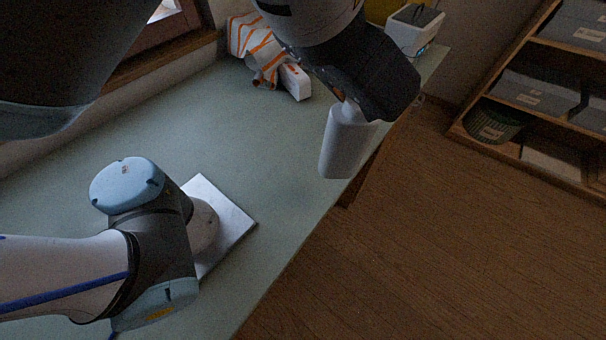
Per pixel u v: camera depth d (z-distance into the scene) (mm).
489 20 1486
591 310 1152
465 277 1238
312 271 1252
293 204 511
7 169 560
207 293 408
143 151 597
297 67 689
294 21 107
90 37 64
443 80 1908
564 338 1086
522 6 1356
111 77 637
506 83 1346
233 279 421
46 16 55
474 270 1259
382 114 163
